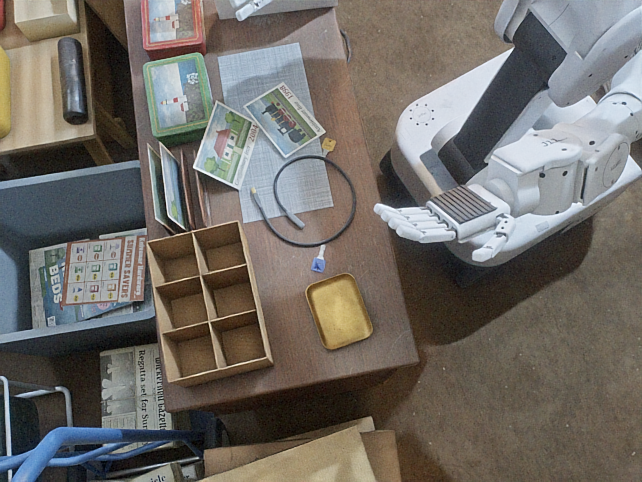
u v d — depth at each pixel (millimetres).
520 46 1095
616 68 1055
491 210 721
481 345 1754
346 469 950
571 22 979
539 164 717
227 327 979
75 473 1492
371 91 2043
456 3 2148
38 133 1406
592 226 1860
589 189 757
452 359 1744
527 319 1774
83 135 1400
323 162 1100
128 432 1013
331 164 1094
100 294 1655
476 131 1327
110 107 2009
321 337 986
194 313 1016
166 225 1004
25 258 1774
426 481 1641
